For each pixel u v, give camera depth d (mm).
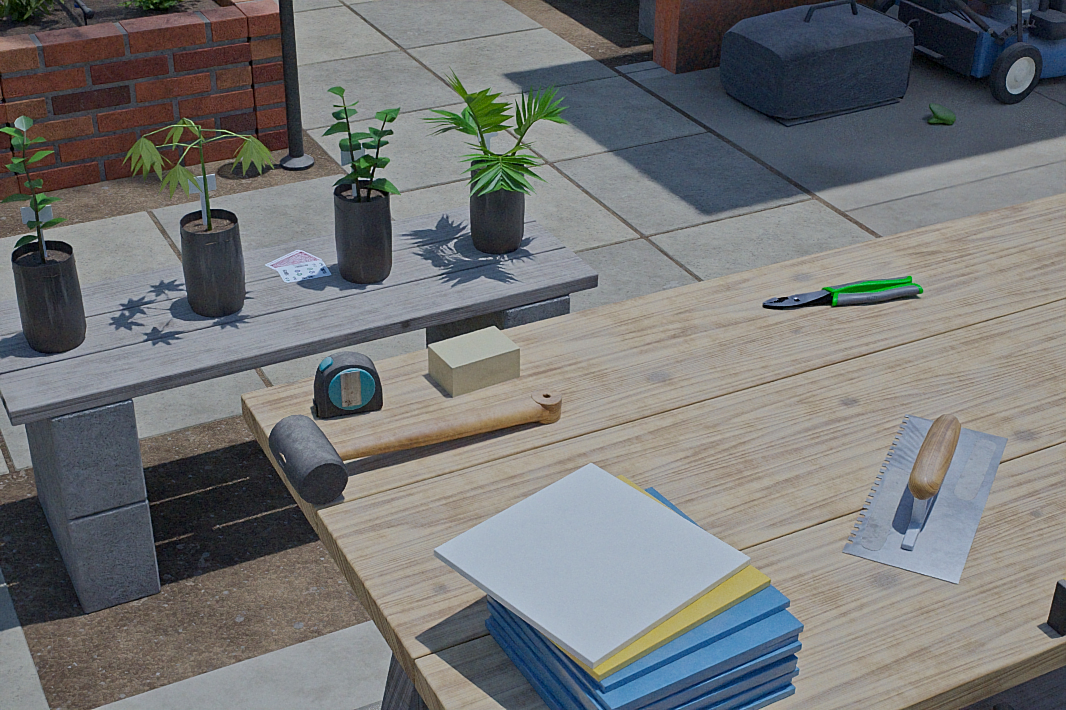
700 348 1851
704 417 1719
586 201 4223
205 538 2901
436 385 1769
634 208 4189
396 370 1797
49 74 4087
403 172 4373
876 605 1441
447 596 1443
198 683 2560
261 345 2647
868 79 4775
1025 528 1549
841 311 1937
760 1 5135
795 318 1919
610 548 1352
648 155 4507
